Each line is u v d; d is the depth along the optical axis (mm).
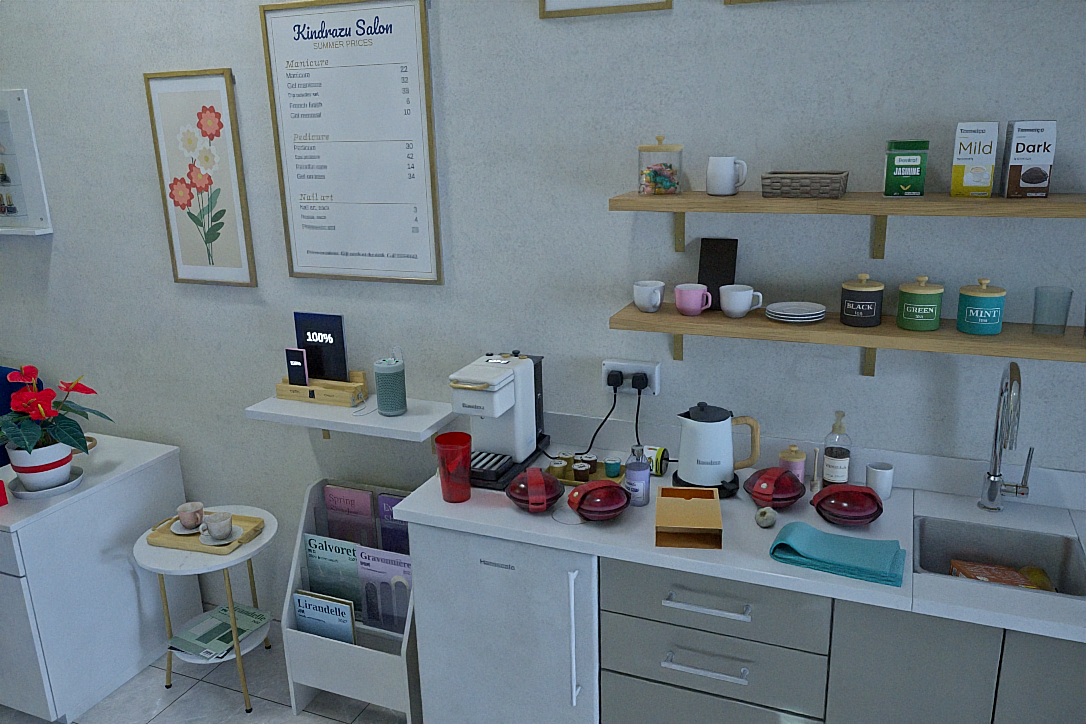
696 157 2055
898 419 2033
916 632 1643
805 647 1745
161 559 2569
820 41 1883
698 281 2086
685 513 1855
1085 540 1790
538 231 2267
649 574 1843
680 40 1998
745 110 1983
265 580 3034
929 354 1967
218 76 2522
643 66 2047
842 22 1856
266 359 2758
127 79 2675
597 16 2058
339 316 2512
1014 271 1854
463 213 2340
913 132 1859
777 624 1756
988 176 1721
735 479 2092
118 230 2862
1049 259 1822
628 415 2307
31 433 2465
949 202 1689
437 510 2019
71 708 2655
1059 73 1728
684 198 1909
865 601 1641
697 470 2031
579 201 2200
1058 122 1751
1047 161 1674
